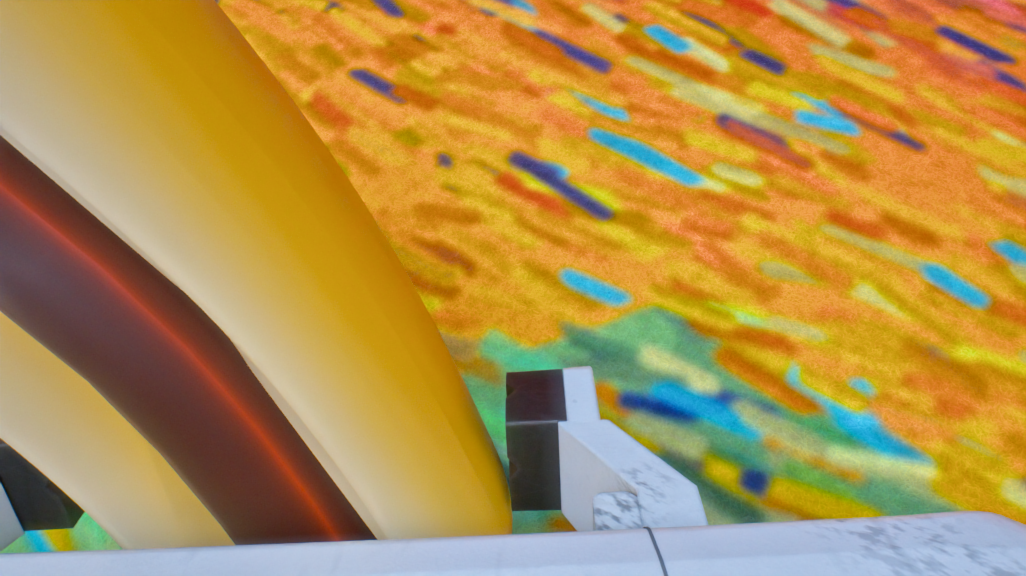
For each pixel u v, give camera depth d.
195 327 0.097
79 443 0.106
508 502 0.124
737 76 0.251
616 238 0.224
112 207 0.073
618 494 0.098
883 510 0.178
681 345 0.204
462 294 0.219
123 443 0.110
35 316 0.088
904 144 0.231
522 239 0.227
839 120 0.238
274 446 0.107
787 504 0.181
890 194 0.222
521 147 0.245
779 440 0.189
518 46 0.268
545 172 0.238
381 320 0.100
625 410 0.197
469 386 0.204
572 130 0.246
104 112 0.069
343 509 0.116
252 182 0.082
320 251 0.091
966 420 0.187
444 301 0.218
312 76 0.271
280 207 0.086
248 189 0.082
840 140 0.234
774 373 0.198
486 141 0.247
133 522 0.113
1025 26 0.251
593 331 0.209
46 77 0.065
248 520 0.111
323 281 0.091
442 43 0.273
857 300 0.206
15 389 0.100
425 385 0.107
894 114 0.237
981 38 0.250
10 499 0.120
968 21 0.254
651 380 0.200
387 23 0.281
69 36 0.065
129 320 0.091
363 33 0.279
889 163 0.228
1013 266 0.207
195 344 0.097
